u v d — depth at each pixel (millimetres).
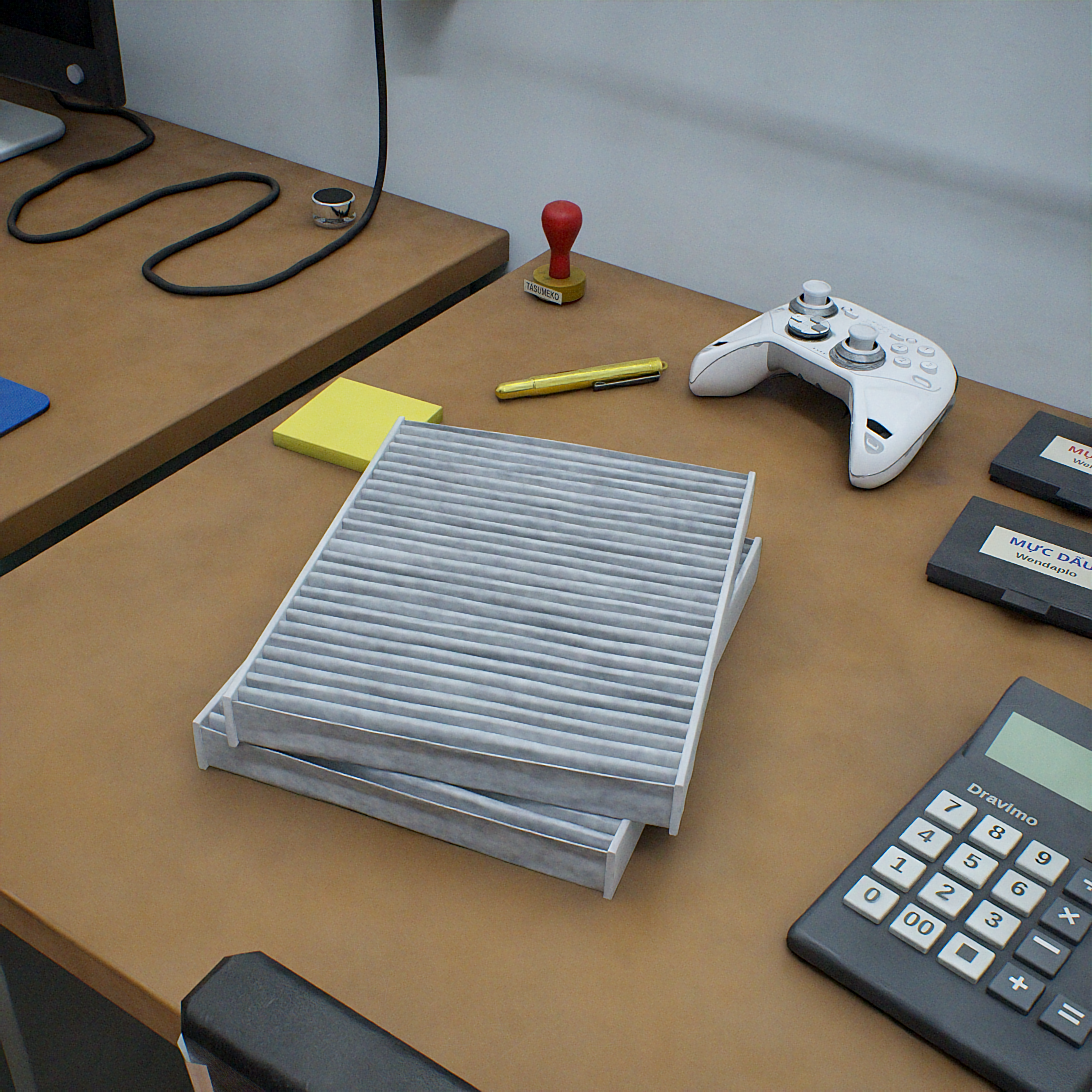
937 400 896
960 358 1010
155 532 829
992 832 641
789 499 879
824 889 637
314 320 1038
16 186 1205
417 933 610
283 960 597
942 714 731
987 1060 555
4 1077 1051
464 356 1005
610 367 974
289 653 665
